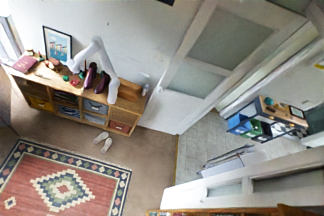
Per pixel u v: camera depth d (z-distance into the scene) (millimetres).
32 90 1937
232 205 1093
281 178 968
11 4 1533
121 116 2034
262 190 1056
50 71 1857
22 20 1651
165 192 2265
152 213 1955
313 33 1916
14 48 2343
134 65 1850
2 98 1815
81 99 1961
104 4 1373
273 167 935
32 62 1813
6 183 1909
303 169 815
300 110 2696
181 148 2734
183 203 1693
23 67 1755
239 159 1878
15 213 1804
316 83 2309
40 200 1916
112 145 2455
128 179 2278
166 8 1308
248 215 781
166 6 1296
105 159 2332
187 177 2520
